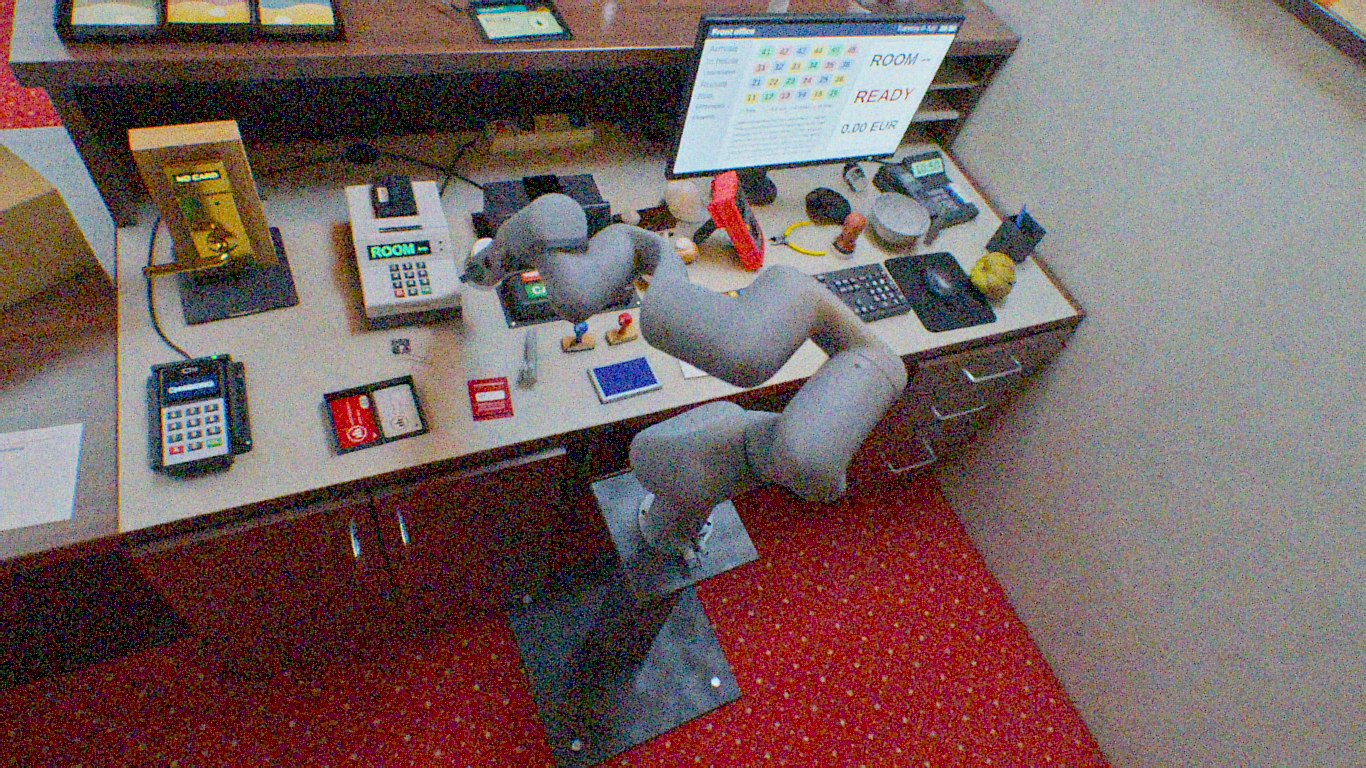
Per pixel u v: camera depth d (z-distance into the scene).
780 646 1.870
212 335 1.183
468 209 1.464
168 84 1.296
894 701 1.851
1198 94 1.395
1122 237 1.584
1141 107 1.496
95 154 1.152
